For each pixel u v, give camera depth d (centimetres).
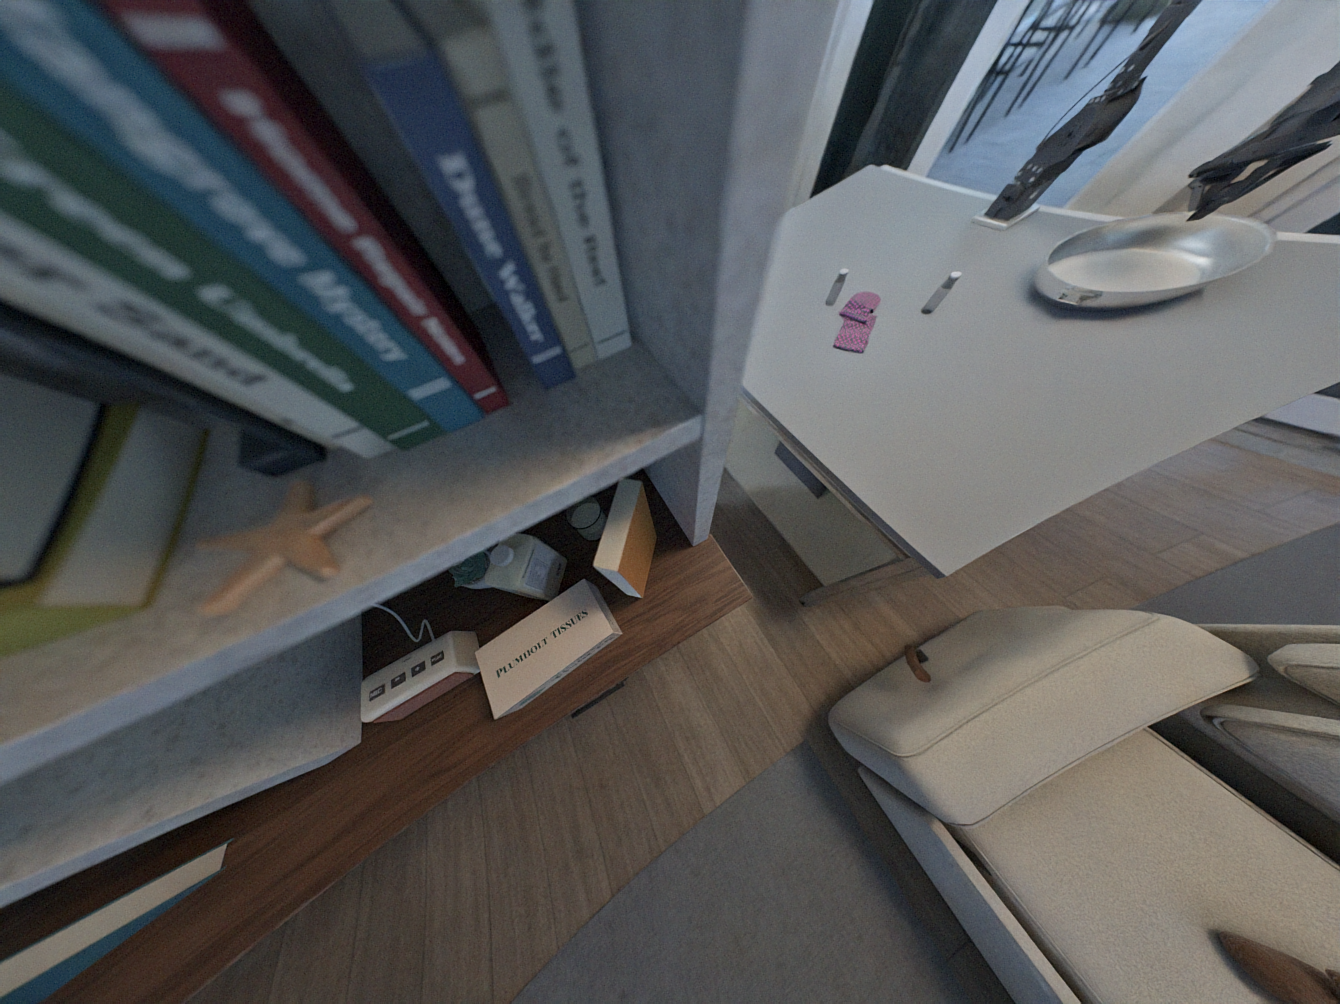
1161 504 152.6
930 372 93.1
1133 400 82.3
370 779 53.9
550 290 25.8
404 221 29.3
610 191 24.5
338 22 18.1
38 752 23.4
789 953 103.9
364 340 22.0
